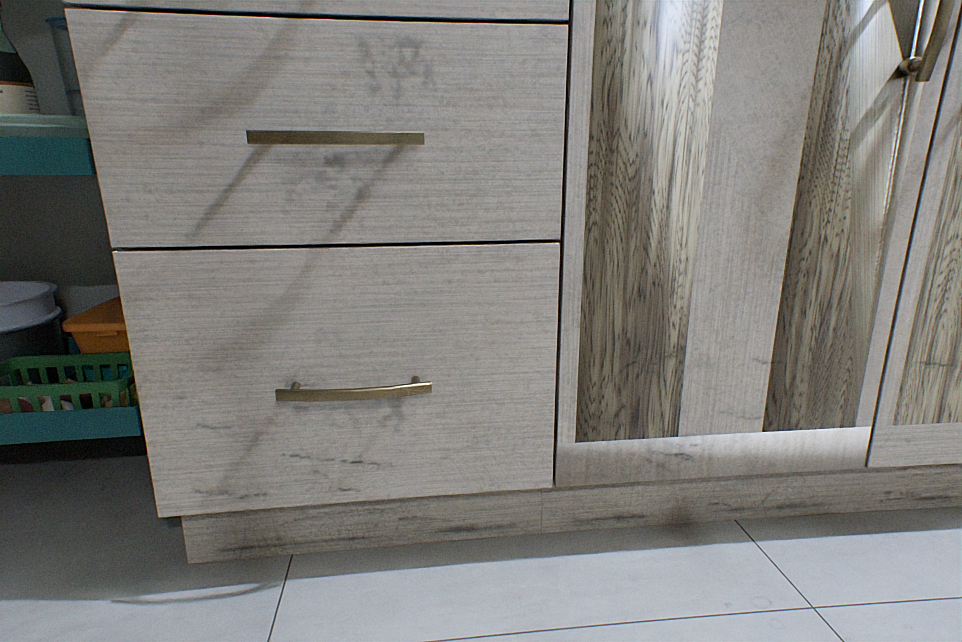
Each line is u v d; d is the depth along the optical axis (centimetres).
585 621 67.7
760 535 82.6
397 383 67.4
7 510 89.5
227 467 67.7
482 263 64.8
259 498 69.2
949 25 63.8
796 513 86.8
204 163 58.7
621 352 69.7
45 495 93.1
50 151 74.5
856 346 73.2
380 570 75.8
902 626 67.8
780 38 62.1
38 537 83.3
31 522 86.6
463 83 59.5
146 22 55.0
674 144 63.7
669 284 68.1
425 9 57.4
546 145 62.2
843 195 67.6
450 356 67.3
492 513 80.8
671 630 66.6
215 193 59.6
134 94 56.5
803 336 71.9
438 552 79.0
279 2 55.8
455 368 67.8
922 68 61.8
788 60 62.8
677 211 65.8
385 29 57.4
